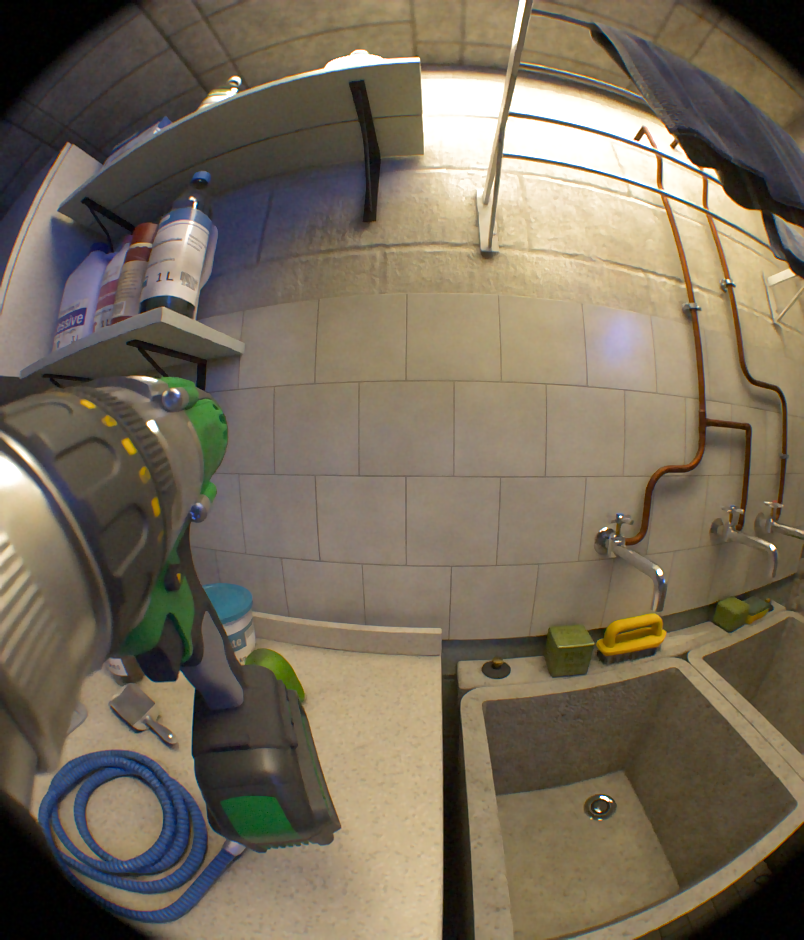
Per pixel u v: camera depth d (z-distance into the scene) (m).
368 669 0.468
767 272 0.449
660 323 0.482
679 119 0.085
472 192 0.485
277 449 0.532
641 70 0.080
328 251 0.508
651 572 0.363
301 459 0.531
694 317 0.458
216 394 0.528
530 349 0.500
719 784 0.183
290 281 0.514
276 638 0.520
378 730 0.337
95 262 0.384
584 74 0.375
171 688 0.333
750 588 0.516
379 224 0.499
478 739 0.353
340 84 0.272
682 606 0.527
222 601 0.440
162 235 0.300
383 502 0.531
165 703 0.299
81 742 0.153
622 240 0.477
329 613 0.554
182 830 0.114
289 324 0.512
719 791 0.173
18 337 0.309
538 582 0.533
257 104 0.277
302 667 0.457
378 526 0.535
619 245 0.479
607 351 0.493
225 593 0.468
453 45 0.358
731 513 0.465
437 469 0.523
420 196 0.491
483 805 0.239
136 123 0.356
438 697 0.405
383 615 0.550
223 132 0.318
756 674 0.414
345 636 0.512
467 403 0.512
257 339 0.516
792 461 0.483
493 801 0.244
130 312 0.340
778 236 0.257
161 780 0.161
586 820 0.334
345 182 0.491
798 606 0.471
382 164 0.484
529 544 0.528
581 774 0.442
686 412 0.494
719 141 0.085
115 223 0.441
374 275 0.509
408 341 0.507
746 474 0.479
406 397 0.515
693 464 0.483
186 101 0.377
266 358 0.519
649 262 0.479
